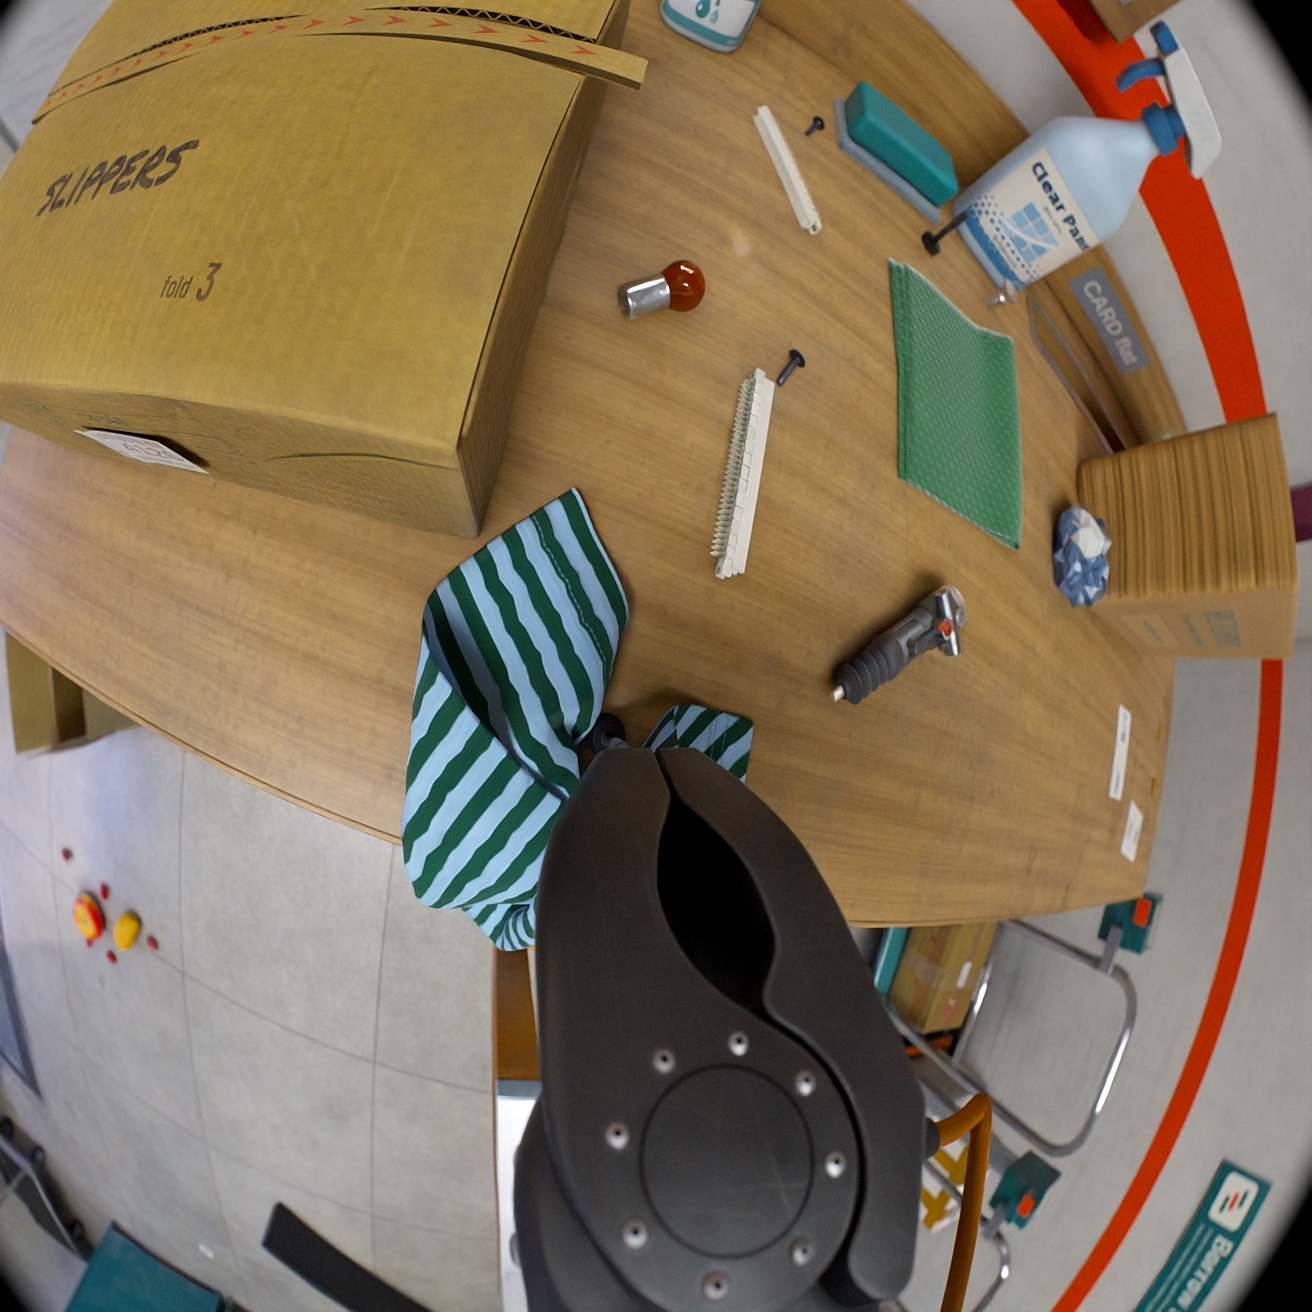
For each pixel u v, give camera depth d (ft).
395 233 0.313
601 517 0.721
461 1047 3.280
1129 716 1.277
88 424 0.318
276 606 0.595
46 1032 1.812
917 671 0.886
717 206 0.777
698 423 0.761
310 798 0.607
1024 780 1.015
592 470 0.717
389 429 0.315
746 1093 0.195
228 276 0.272
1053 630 1.056
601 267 0.719
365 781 0.631
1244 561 0.523
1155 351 0.994
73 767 2.306
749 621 0.783
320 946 3.004
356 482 0.467
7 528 0.391
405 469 0.392
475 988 3.325
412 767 0.598
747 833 0.352
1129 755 1.292
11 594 0.402
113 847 2.435
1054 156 0.597
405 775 0.647
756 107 0.810
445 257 0.322
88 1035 2.091
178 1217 2.152
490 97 0.327
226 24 0.222
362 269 0.306
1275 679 1.506
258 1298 2.328
